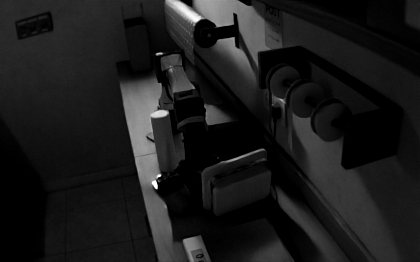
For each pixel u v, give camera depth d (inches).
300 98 31.86
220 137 54.87
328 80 35.51
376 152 26.41
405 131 25.71
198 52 88.25
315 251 37.65
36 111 98.34
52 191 110.07
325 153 39.20
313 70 37.98
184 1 83.70
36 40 89.84
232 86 67.47
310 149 42.56
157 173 52.65
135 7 93.71
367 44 16.28
